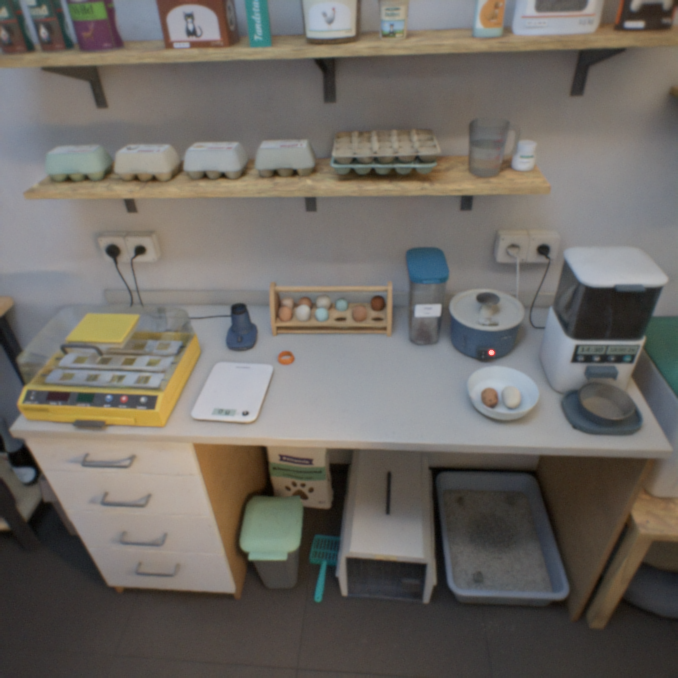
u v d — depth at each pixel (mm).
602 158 1391
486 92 1318
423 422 1279
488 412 1239
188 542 1601
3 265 1747
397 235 1570
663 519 1394
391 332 1585
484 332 1394
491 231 1538
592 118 1334
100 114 1426
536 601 1738
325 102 1358
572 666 1621
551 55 1258
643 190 1432
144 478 1426
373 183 1270
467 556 1877
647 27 1067
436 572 1882
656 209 1461
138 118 1424
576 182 1434
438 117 1362
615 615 1737
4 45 1170
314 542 1995
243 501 1859
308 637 1721
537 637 1692
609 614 1648
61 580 1916
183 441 1291
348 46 1071
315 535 2020
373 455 1958
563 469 1813
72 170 1335
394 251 1602
